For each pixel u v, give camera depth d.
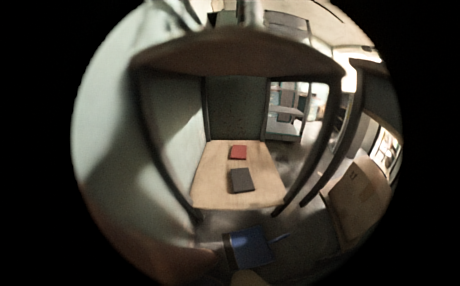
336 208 0.246
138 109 0.140
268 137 1.175
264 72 0.392
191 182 0.460
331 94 0.152
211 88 0.657
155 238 0.114
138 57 0.080
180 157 0.372
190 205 0.333
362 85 0.121
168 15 0.086
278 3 0.480
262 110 0.755
